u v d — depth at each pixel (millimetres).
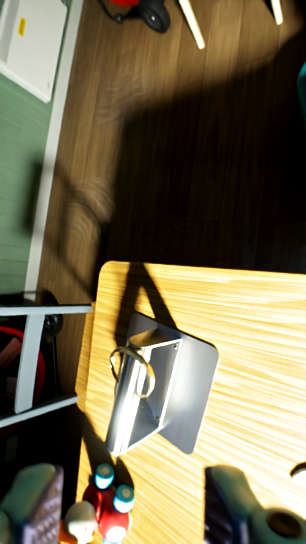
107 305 413
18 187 1777
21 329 1804
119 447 269
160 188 1309
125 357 271
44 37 1701
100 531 318
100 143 1657
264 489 247
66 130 1937
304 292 246
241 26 1116
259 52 1053
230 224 1061
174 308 335
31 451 1797
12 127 1695
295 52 961
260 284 272
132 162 1455
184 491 299
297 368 242
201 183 1165
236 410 273
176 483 306
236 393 275
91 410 411
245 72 1084
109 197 1545
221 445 278
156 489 322
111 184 1546
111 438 270
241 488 66
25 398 734
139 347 263
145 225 1346
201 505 284
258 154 1017
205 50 1225
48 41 1729
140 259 1342
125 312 387
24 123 1760
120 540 332
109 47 1719
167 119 1328
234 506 59
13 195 1751
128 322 381
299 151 923
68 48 1975
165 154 1312
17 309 678
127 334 377
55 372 1637
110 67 1684
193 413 301
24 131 1767
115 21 1652
